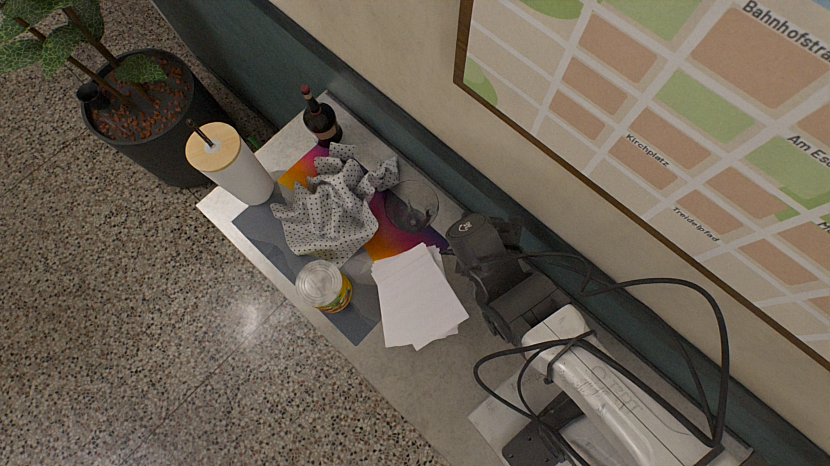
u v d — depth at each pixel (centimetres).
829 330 36.1
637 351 76.7
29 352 169.2
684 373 69.4
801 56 22.6
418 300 72.6
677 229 40.5
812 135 25.2
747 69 25.0
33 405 163.4
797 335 39.5
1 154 195.2
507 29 36.8
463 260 51.4
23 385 165.6
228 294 175.3
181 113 156.1
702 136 30.7
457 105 57.1
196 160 69.1
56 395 164.4
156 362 167.7
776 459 68.6
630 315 67.6
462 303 79.5
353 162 81.0
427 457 156.9
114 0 220.9
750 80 25.4
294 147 89.3
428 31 49.1
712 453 31.7
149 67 133.1
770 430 60.8
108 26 216.0
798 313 37.2
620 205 44.3
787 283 35.5
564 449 55.7
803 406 51.3
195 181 182.6
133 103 156.0
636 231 49.1
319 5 64.7
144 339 170.3
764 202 31.1
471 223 51.9
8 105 202.8
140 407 162.8
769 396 55.3
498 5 35.5
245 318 172.4
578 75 34.9
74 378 166.2
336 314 79.0
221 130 70.7
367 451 157.7
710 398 69.4
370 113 84.8
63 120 200.2
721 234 36.8
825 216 28.5
